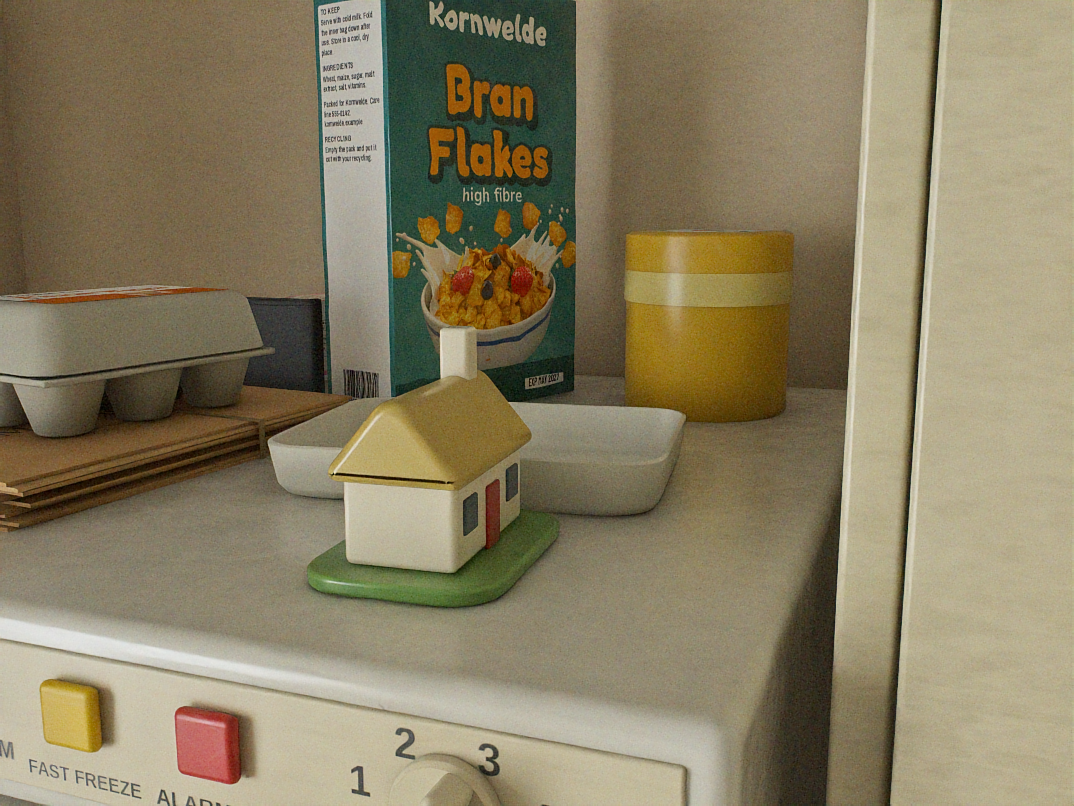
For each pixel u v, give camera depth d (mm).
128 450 538
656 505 516
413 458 386
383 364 690
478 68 711
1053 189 284
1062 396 292
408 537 399
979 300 296
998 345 296
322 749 342
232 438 594
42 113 1127
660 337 718
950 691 317
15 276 1160
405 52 660
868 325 328
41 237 1156
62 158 1127
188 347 607
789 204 869
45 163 1137
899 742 325
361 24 658
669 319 711
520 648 349
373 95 660
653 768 301
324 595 397
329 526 483
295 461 520
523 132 753
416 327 694
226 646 356
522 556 419
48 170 1137
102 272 1134
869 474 336
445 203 701
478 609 383
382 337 687
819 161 855
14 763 394
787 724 401
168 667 362
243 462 604
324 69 685
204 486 553
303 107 1014
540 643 353
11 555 444
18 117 1139
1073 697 305
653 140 900
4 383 578
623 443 618
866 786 354
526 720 316
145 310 586
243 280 1072
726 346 705
